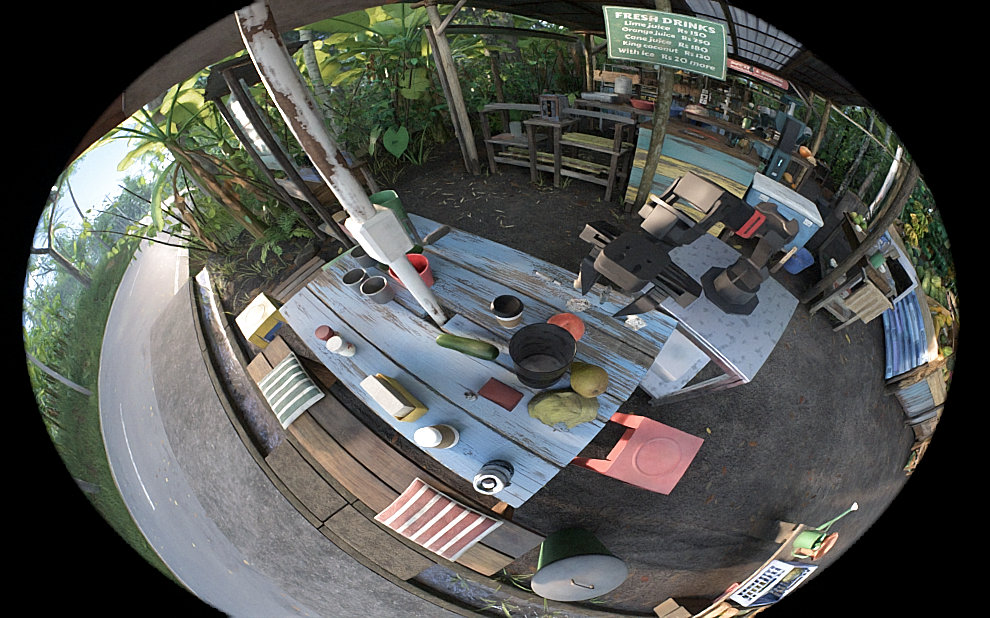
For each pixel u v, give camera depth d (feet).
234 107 2.024
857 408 2.235
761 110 2.762
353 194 1.020
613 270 0.655
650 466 2.116
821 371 3.149
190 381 4.691
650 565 1.976
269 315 3.697
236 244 7.885
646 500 2.836
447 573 2.364
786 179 5.365
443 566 2.365
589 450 3.485
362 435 2.627
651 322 2.056
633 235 0.662
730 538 1.846
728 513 2.245
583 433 1.673
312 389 2.864
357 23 2.406
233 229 7.899
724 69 1.259
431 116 8.506
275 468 3.421
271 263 6.868
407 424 1.848
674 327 2.004
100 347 8.224
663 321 2.045
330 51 13.638
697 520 2.359
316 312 2.545
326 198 4.248
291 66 0.345
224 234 8.411
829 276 3.039
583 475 3.273
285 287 5.935
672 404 3.652
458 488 3.365
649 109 6.567
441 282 2.532
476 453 1.684
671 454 2.141
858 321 3.325
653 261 0.625
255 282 6.576
